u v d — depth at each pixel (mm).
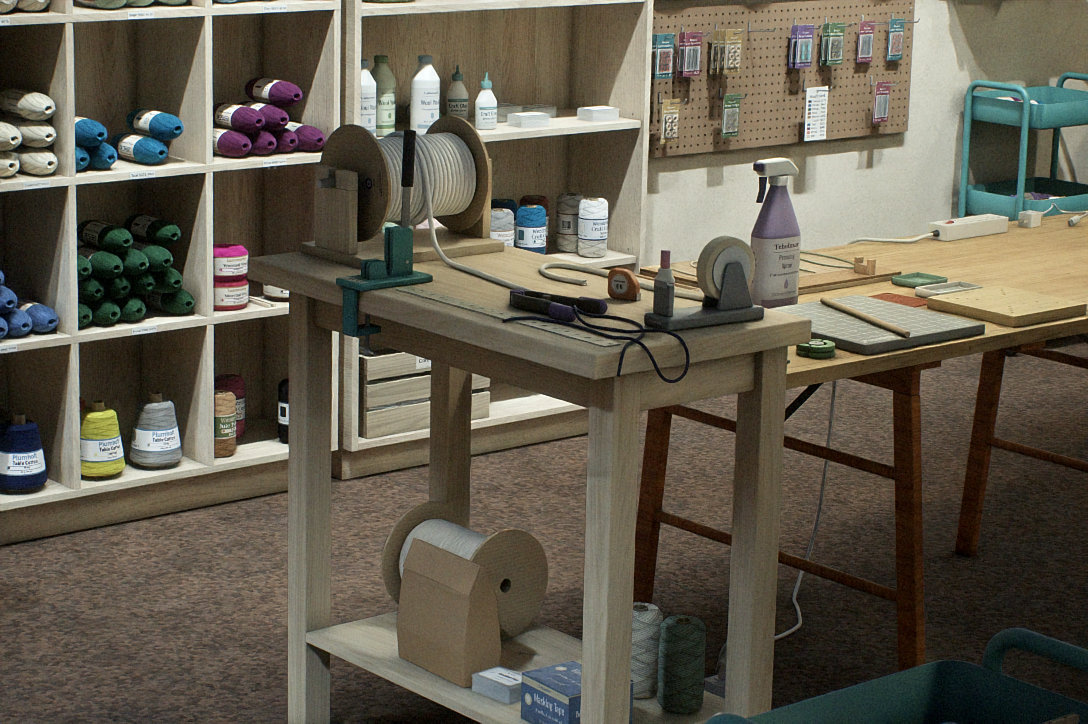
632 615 3908
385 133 6183
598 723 3918
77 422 5651
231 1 5757
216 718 4643
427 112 6192
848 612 5320
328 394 4443
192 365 5893
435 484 4682
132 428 6093
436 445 4665
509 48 6622
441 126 4509
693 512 6011
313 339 4400
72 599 5279
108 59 5866
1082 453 6627
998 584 5530
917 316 4539
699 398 3938
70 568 5480
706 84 7079
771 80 7240
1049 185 8051
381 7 5988
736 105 7099
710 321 3923
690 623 4150
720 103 7127
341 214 4329
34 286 5698
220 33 6047
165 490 5883
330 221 4356
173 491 5897
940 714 2780
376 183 4314
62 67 5483
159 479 5818
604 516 3846
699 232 7203
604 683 3897
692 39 6947
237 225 6179
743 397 4033
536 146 6742
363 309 4140
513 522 5895
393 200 4343
